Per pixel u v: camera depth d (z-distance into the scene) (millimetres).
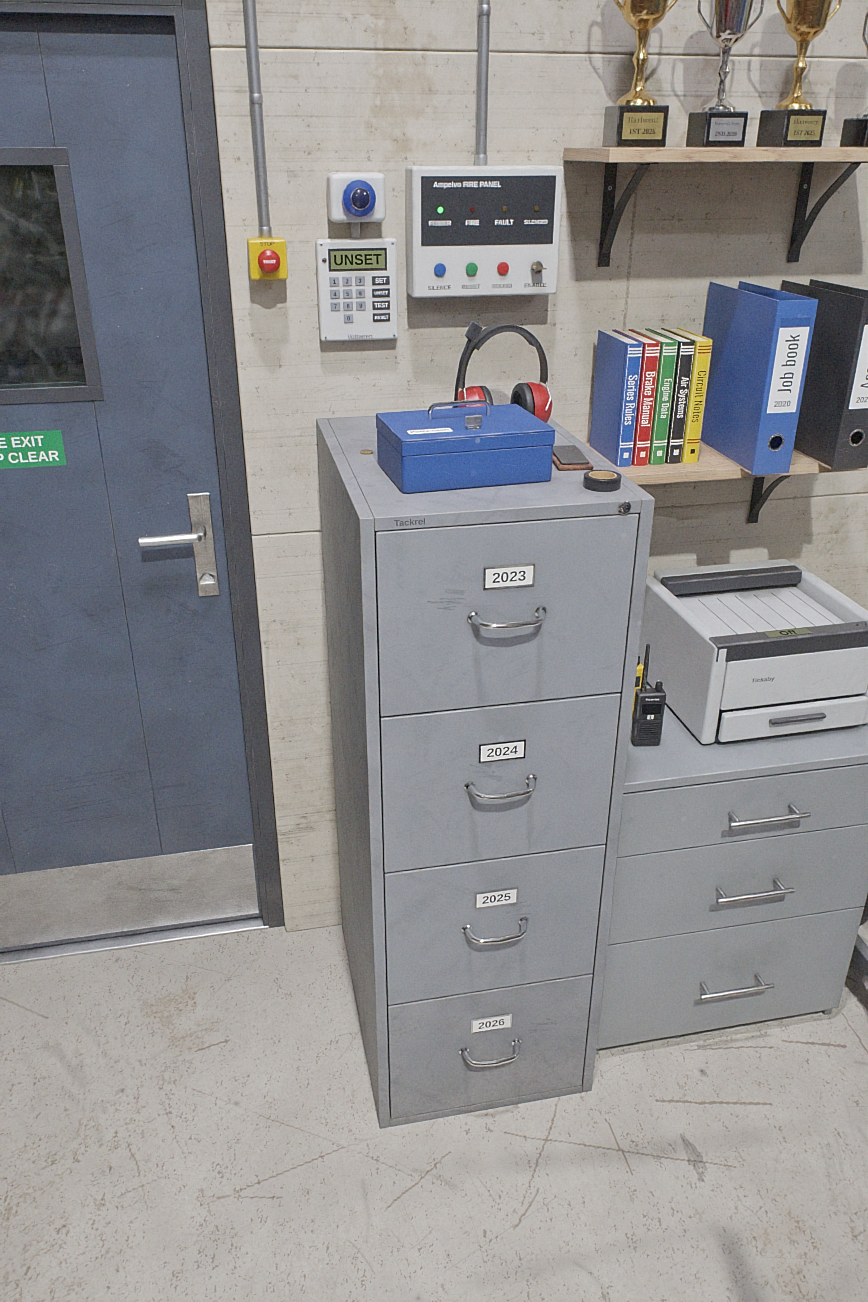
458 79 1782
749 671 1930
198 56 1711
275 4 1677
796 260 2047
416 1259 1824
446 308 1955
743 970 2178
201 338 1946
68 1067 2203
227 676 2282
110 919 2516
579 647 1639
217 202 1817
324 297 1871
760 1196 1934
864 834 2066
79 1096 2136
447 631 1575
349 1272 1803
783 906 2113
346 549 1669
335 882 2536
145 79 1738
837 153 1734
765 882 2070
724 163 1939
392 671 1588
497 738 1686
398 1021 1937
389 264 1868
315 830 2451
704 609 2120
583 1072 2120
